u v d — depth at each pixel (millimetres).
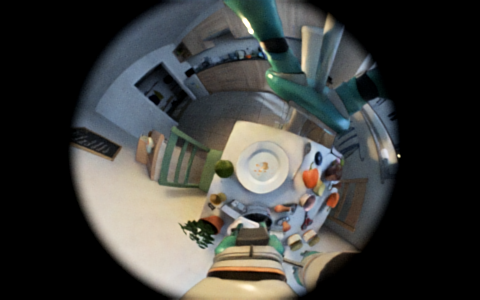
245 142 369
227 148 384
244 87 1398
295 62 77
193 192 693
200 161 935
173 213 234
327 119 108
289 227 115
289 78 154
